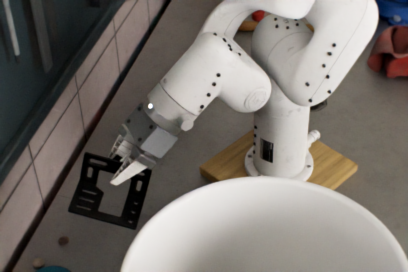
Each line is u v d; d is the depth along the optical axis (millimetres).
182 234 877
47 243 1281
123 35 1627
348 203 836
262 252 945
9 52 1114
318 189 854
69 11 1297
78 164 1426
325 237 891
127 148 1126
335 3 1061
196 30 1752
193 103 1057
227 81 1060
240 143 1430
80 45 1354
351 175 1383
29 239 1332
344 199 840
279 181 865
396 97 1549
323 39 1074
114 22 1561
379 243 815
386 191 1350
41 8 1146
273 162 1316
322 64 1094
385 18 1760
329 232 882
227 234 916
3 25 1082
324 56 1087
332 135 1467
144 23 1749
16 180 1245
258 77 1094
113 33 1566
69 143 1439
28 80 1192
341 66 1109
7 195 1221
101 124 1511
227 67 1044
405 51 1580
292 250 932
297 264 945
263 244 935
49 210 1339
